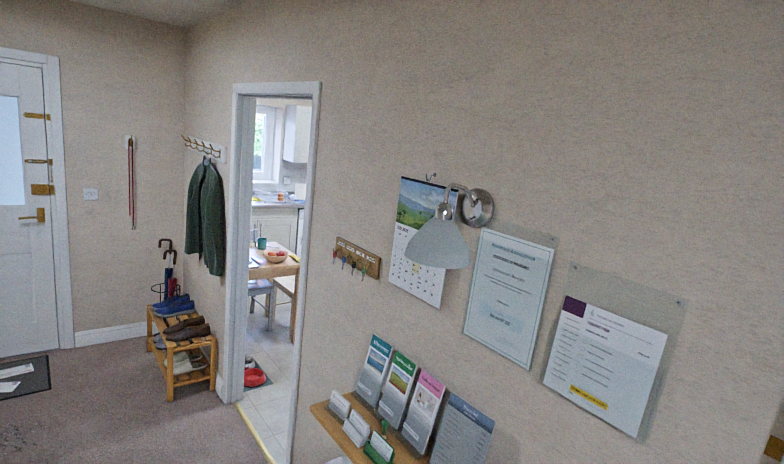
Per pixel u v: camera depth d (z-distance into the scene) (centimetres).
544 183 95.6
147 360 324.2
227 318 273.8
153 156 330.8
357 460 115.6
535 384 99.9
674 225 76.1
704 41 71.3
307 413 193.6
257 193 526.5
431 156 123.3
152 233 344.0
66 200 302.9
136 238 337.7
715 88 70.5
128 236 333.9
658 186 77.8
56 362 307.8
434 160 122.4
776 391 66.3
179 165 343.8
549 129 94.0
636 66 79.7
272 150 574.2
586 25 86.6
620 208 83.1
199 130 306.8
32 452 229.2
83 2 279.5
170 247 348.1
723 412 71.8
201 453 243.1
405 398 128.1
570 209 91.1
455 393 120.4
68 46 284.0
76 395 276.8
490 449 111.5
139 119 319.1
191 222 301.3
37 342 314.3
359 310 156.4
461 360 118.0
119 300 341.2
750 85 67.0
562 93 91.3
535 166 97.2
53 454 229.7
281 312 434.4
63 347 325.3
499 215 105.6
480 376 112.9
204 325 296.6
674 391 77.4
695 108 72.8
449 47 115.8
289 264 352.5
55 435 242.5
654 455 80.5
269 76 208.1
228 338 276.9
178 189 347.8
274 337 382.9
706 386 73.5
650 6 77.4
